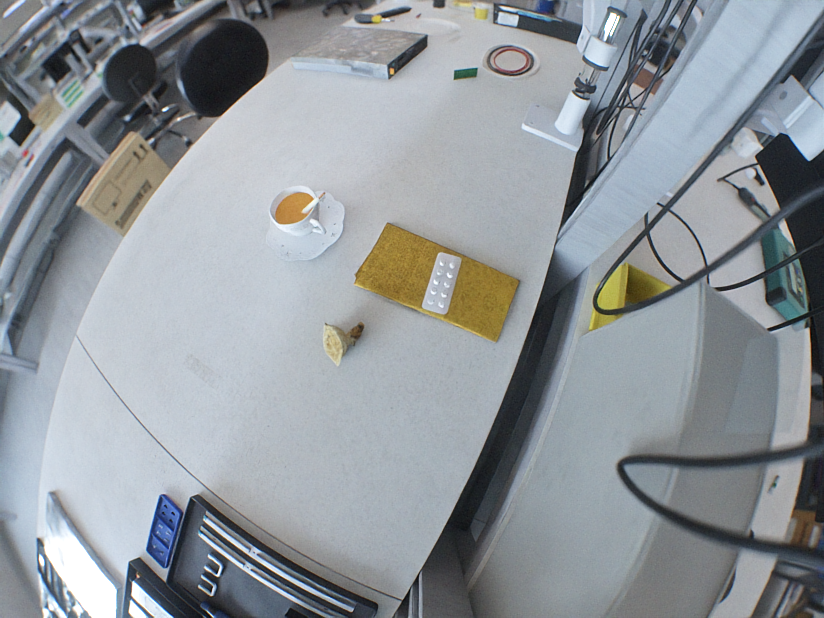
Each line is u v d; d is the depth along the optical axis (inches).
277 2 102.21
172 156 65.51
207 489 13.16
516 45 27.64
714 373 6.40
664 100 6.98
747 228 20.10
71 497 10.99
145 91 43.77
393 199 19.22
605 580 5.25
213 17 119.10
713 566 4.34
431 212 18.90
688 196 20.64
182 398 14.82
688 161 8.25
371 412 15.06
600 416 10.51
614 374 10.88
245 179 20.09
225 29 25.11
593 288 17.40
